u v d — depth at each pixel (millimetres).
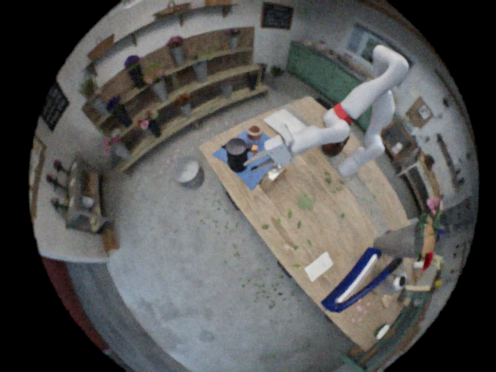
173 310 1033
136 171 1625
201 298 1151
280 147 430
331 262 569
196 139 1843
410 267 502
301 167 741
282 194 682
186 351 745
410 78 748
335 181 725
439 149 819
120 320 675
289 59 2355
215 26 1097
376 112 330
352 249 592
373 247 584
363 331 353
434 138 870
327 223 640
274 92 2329
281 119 844
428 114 768
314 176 727
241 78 2382
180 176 1305
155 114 1247
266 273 1311
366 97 251
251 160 502
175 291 1142
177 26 793
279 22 1374
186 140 1833
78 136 804
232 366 698
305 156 768
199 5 604
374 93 229
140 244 1289
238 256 1362
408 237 332
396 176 1845
